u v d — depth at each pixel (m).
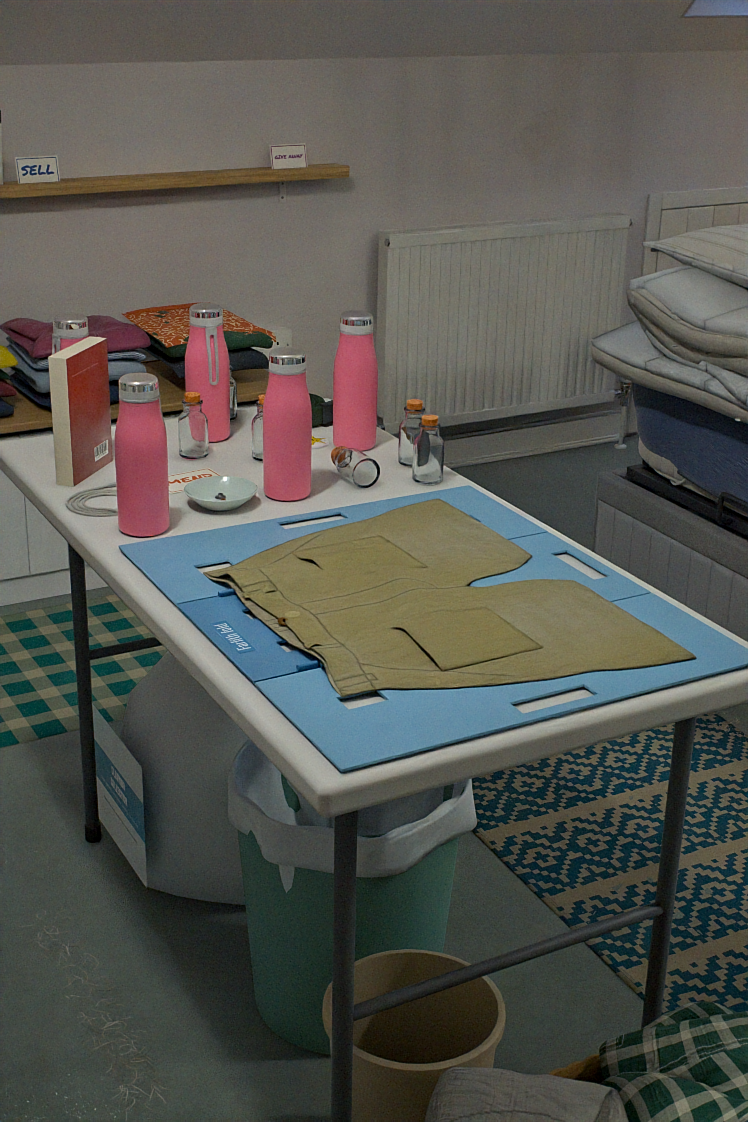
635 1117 1.726
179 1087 2.142
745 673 1.748
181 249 3.968
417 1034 2.049
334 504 2.223
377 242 4.244
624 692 1.681
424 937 2.165
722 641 1.807
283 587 1.898
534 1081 1.696
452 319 4.353
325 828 2.028
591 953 2.444
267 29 3.787
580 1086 1.698
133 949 2.426
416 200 4.257
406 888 2.091
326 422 2.571
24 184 3.626
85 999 2.311
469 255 4.302
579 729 1.635
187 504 2.209
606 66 4.407
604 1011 2.313
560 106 4.379
